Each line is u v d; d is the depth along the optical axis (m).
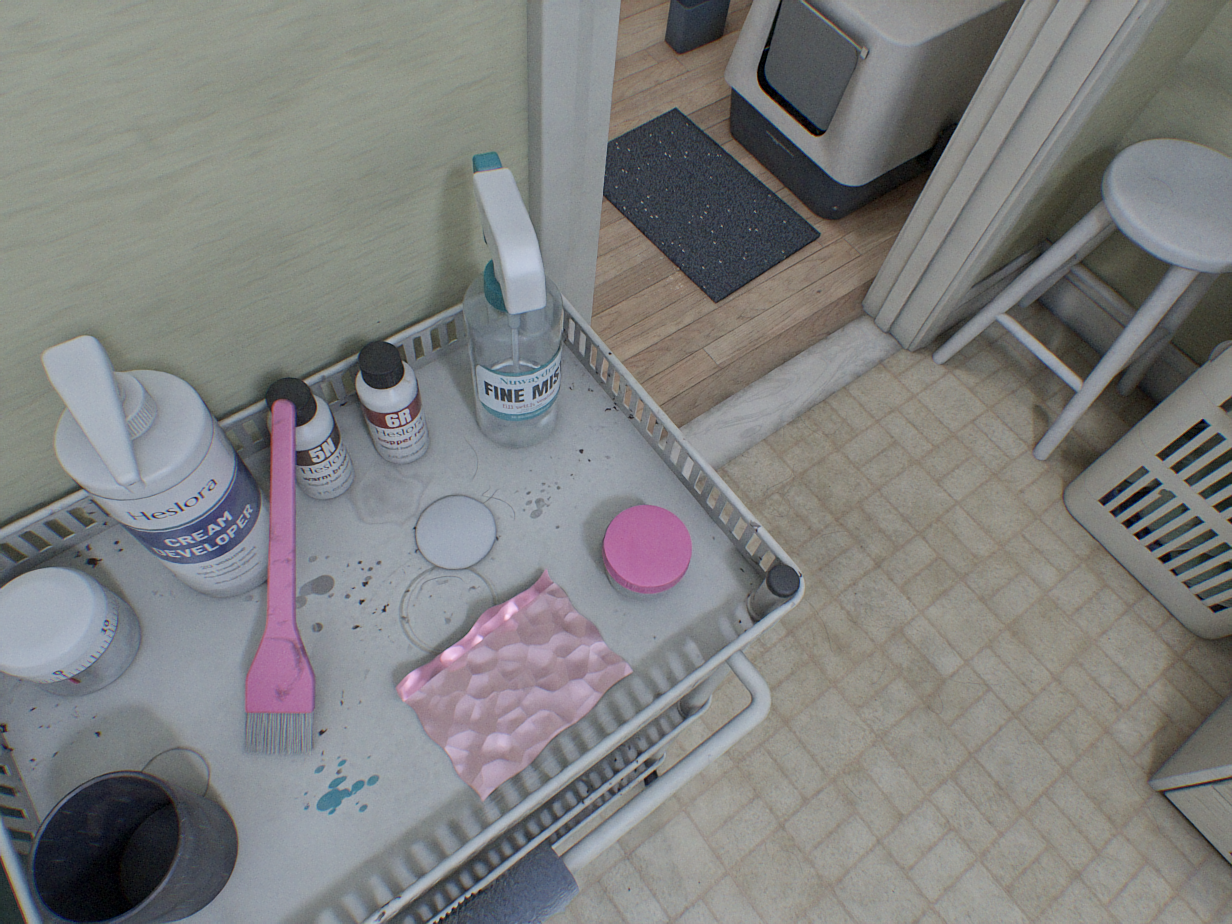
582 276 0.690
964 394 1.597
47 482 0.518
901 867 1.194
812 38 1.547
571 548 0.567
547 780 0.496
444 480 0.582
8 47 0.332
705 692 0.737
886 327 1.631
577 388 0.628
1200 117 1.330
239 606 0.529
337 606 0.534
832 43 1.516
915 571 1.414
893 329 1.634
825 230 1.768
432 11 0.434
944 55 1.501
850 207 1.754
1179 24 1.174
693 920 1.140
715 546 0.577
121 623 0.488
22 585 0.462
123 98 0.373
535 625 0.539
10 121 0.352
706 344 1.600
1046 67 1.129
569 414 0.617
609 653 0.534
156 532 0.436
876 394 1.579
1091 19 1.064
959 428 1.559
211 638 0.518
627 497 0.589
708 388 1.553
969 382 1.612
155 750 0.486
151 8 0.353
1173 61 1.287
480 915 0.421
